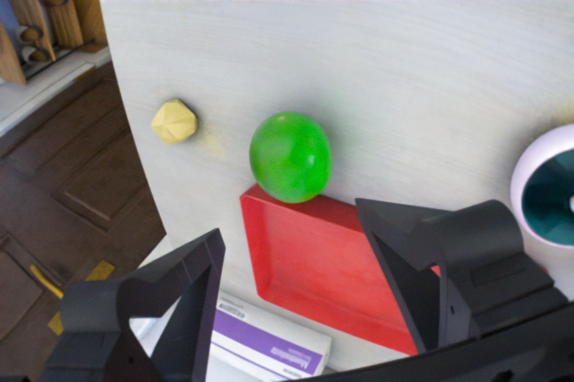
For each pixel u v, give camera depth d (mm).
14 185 913
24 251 746
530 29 135
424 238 75
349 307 387
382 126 220
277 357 453
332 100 225
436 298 99
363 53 193
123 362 69
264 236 358
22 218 820
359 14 177
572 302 51
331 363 549
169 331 112
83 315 74
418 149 218
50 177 938
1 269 703
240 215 365
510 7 134
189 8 223
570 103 146
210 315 120
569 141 142
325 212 268
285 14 197
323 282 375
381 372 50
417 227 78
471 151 199
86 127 1127
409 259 89
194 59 253
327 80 216
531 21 133
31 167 979
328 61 207
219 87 261
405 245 90
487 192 211
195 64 256
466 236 66
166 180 390
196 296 121
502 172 196
